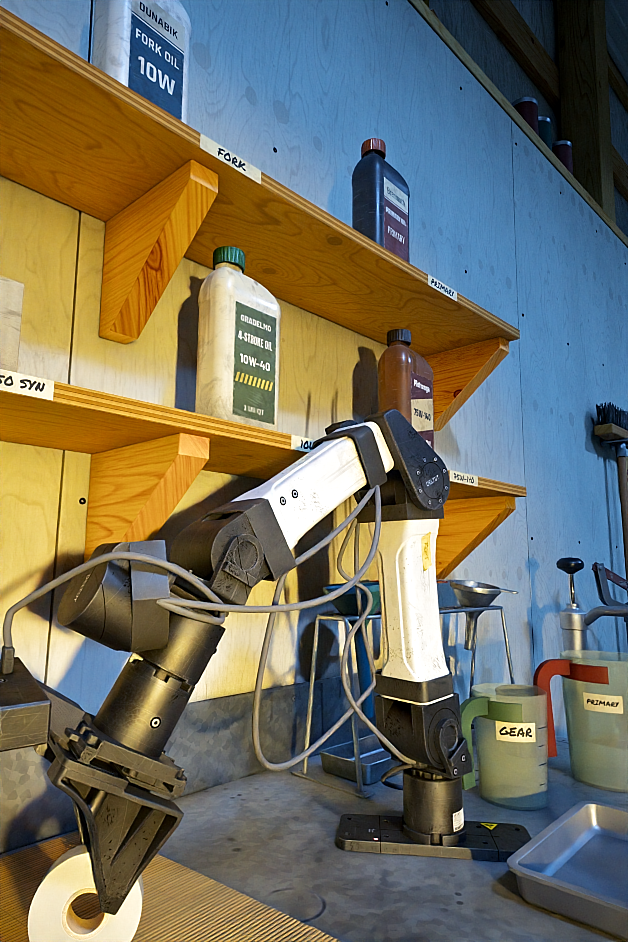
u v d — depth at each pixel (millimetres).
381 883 585
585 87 2483
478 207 1584
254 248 863
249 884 580
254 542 512
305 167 1110
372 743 980
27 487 701
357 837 655
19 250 723
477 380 1216
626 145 3282
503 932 512
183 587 524
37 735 387
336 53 1211
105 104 603
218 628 494
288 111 1092
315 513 582
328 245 853
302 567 1001
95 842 436
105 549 467
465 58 1599
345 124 1209
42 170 704
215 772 835
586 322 2069
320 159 1143
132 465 686
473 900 559
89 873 458
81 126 633
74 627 441
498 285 1624
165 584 457
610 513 2048
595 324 2130
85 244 785
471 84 1621
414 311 1066
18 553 687
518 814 753
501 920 529
